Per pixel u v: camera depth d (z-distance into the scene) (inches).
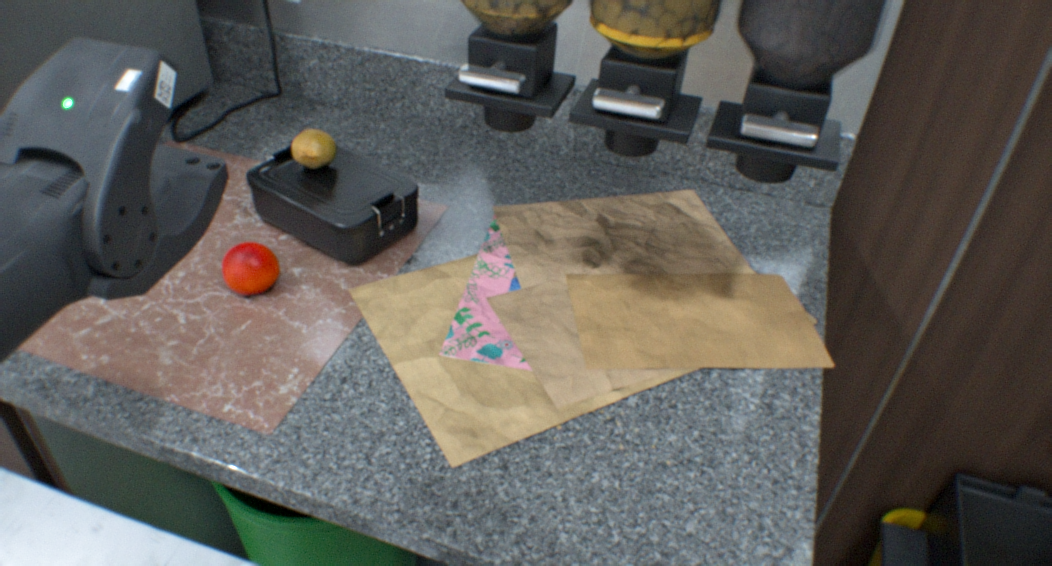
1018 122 33.29
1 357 13.51
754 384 28.56
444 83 41.61
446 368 28.60
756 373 29.02
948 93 33.78
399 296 31.77
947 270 38.81
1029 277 37.39
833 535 53.40
